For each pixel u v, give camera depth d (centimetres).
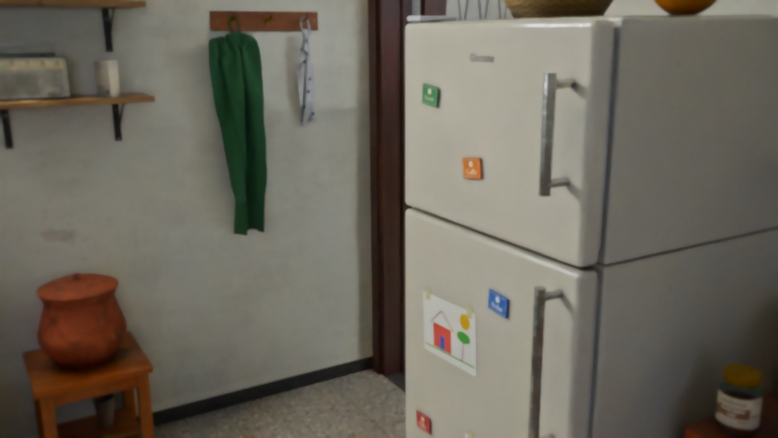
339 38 314.0
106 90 258.7
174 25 279.0
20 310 273.1
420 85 169.9
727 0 175.0
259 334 324.7
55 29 259.3
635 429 151.7
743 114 147.5
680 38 133.7
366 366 357.1
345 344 348.8
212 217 302.4
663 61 132.8
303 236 325.4
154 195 288.7
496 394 160.5
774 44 147.6
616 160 132.2
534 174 140.4
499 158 148.8
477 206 157.3
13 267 268.8
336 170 326.7
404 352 352.2
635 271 141.3
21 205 265.7
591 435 146.0
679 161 140.9
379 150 326.4
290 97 308.5
